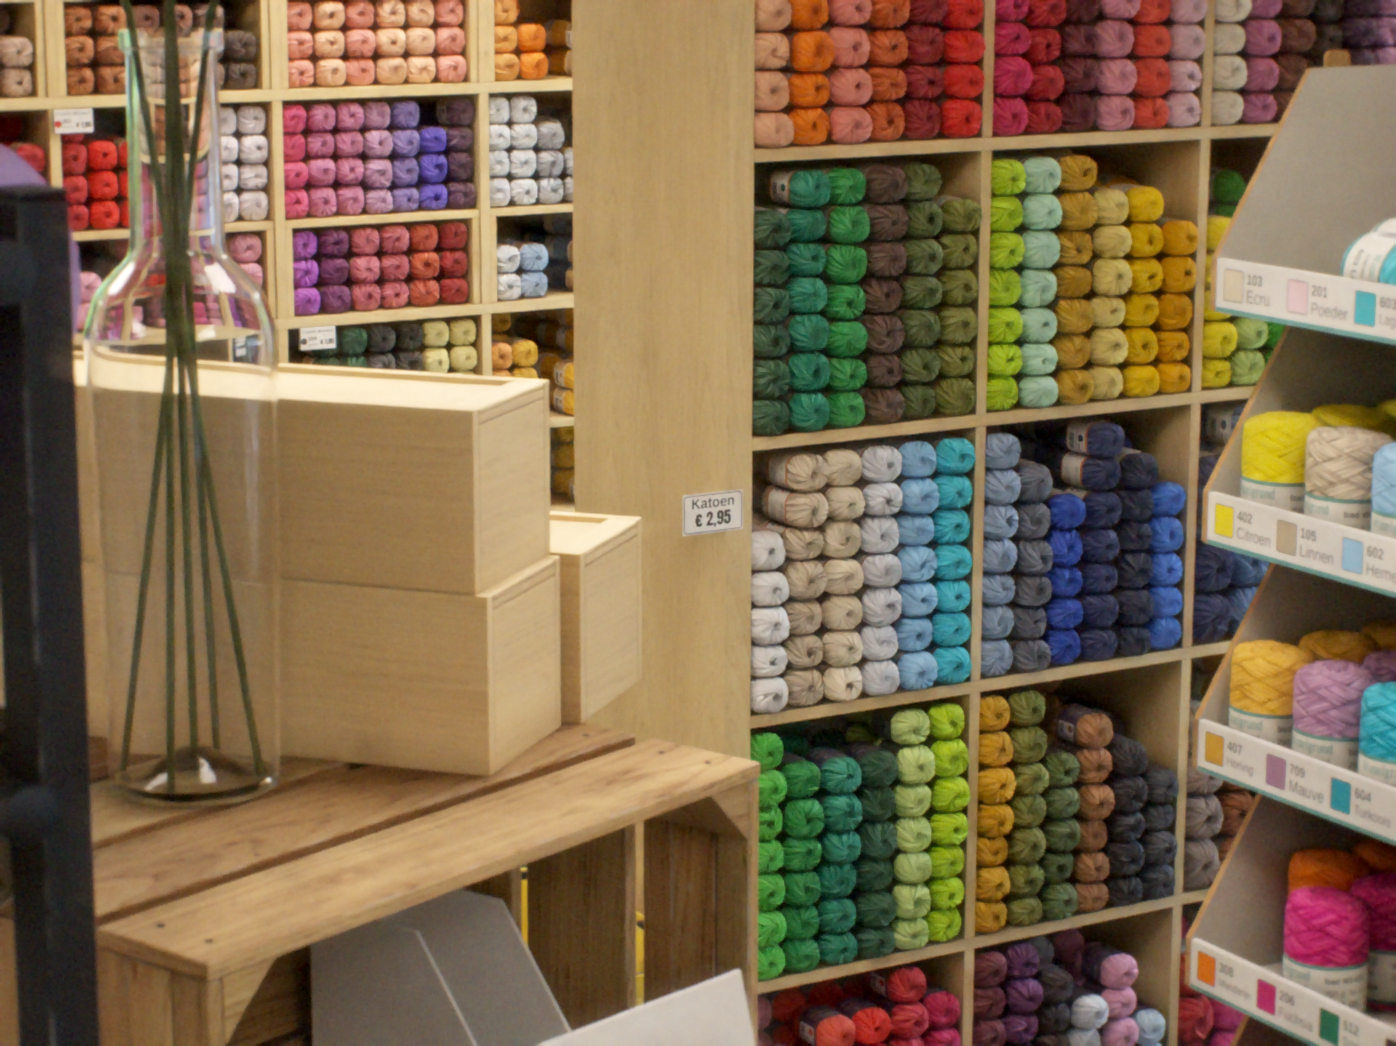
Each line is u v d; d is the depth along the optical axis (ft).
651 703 12.864
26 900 4.096
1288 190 9.757
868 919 12.866
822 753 12.768
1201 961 10.095
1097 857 13.460
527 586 6.483
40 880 4.066
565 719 6.763
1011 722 13.177
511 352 16.172
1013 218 12.619
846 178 12.159
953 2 12.290
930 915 13.112
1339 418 9.759
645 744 6.597
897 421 12.562
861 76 12.081
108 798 6.204
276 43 15.149
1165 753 13.709
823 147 12.105
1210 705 9.981
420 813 6.157
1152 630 13.436
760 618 12.311
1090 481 13.113
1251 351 13.431
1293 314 9.374
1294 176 9.759
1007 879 13.207
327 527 6.374
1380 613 10.298
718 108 11.899
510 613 6.401
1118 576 13.295
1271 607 10.041
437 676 6.349
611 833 6.725
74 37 14.674
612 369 12.863
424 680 6.360
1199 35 12.904
